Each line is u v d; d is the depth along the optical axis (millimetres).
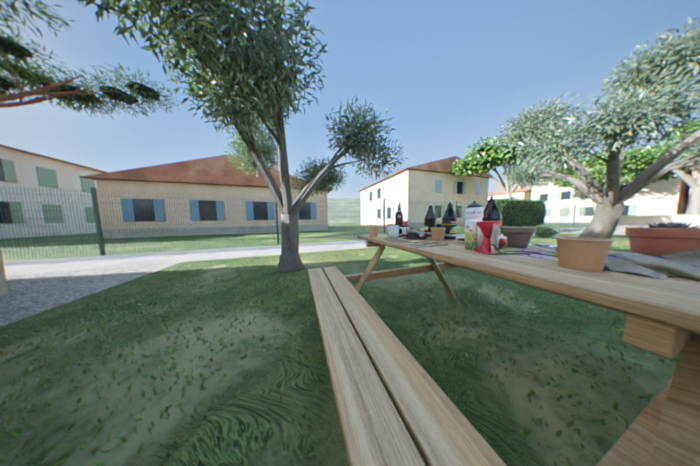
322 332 585
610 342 1033
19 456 573
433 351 1002
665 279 337
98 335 1189
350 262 3141
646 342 259
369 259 3357
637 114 2194
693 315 224
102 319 1374
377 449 284
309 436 615
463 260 532
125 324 1314
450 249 723
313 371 880
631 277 353
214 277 2385
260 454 570
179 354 1007
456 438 297
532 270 410
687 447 237
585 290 307
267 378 845
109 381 841
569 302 1554
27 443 598
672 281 329
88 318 1405
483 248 621
